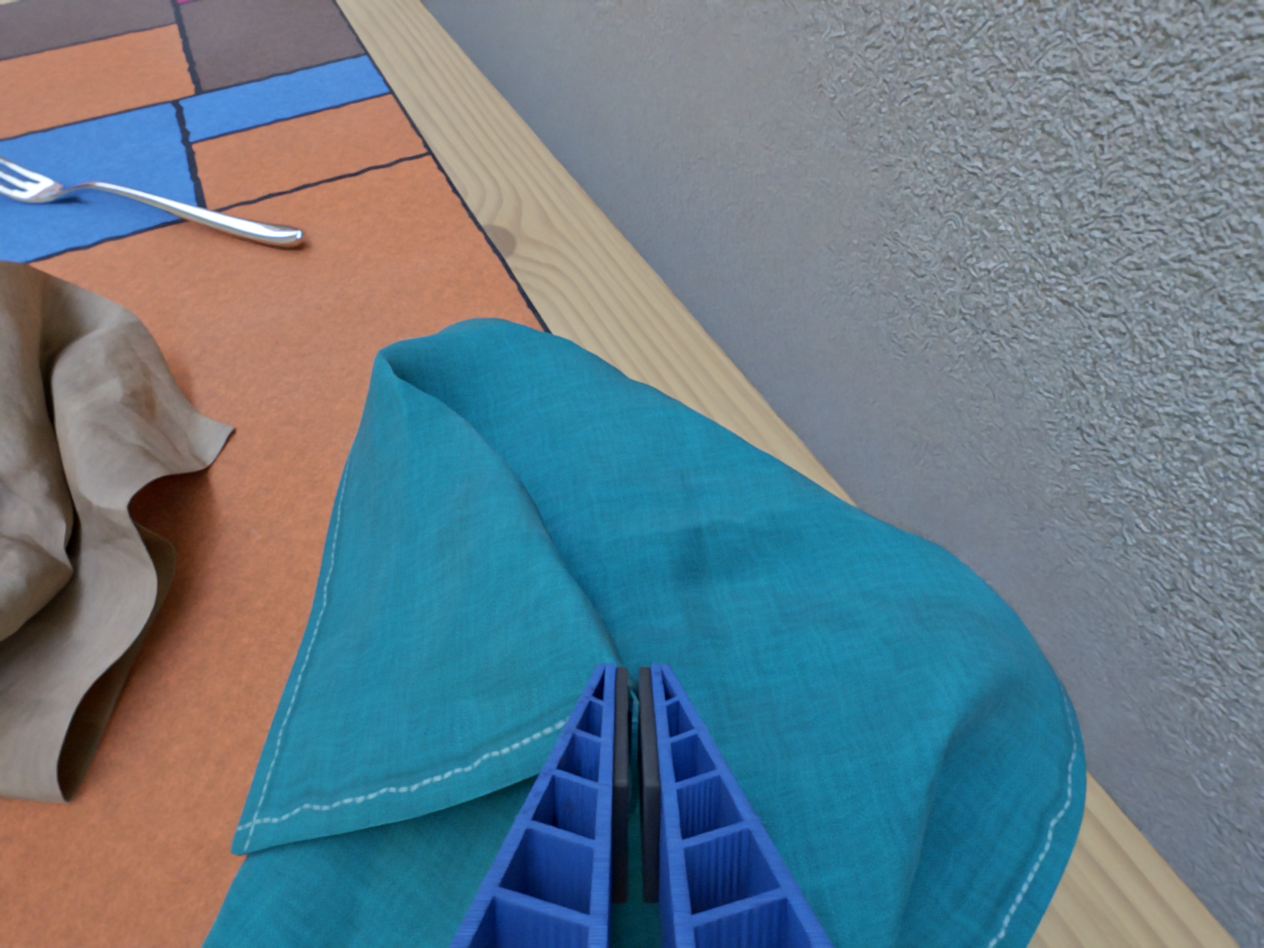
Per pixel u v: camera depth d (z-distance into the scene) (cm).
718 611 17.7
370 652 16.5
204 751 17.4
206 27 45.2
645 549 18.8
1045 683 17.1
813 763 14.5
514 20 49.4
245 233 30.0
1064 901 15.2
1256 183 14.2
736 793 7.8
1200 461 17.4
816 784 14.2
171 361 25.6
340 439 23.5
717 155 32.1
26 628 19.3
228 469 22.9
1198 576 18.6
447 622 15.3
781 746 15.0
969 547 26.7
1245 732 19.2
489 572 15.0
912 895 15.0
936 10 19.2
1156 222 16.2
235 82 40.2
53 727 16.3
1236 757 19.7
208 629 19.4
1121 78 15.7
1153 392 17.8
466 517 16.5
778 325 33.1
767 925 6.3
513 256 29.9
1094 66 16.1
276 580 20.3
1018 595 25.3
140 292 28.7
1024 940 14.6
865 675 15.6
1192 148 14.9
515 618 13.7
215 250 30.3
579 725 9.5
